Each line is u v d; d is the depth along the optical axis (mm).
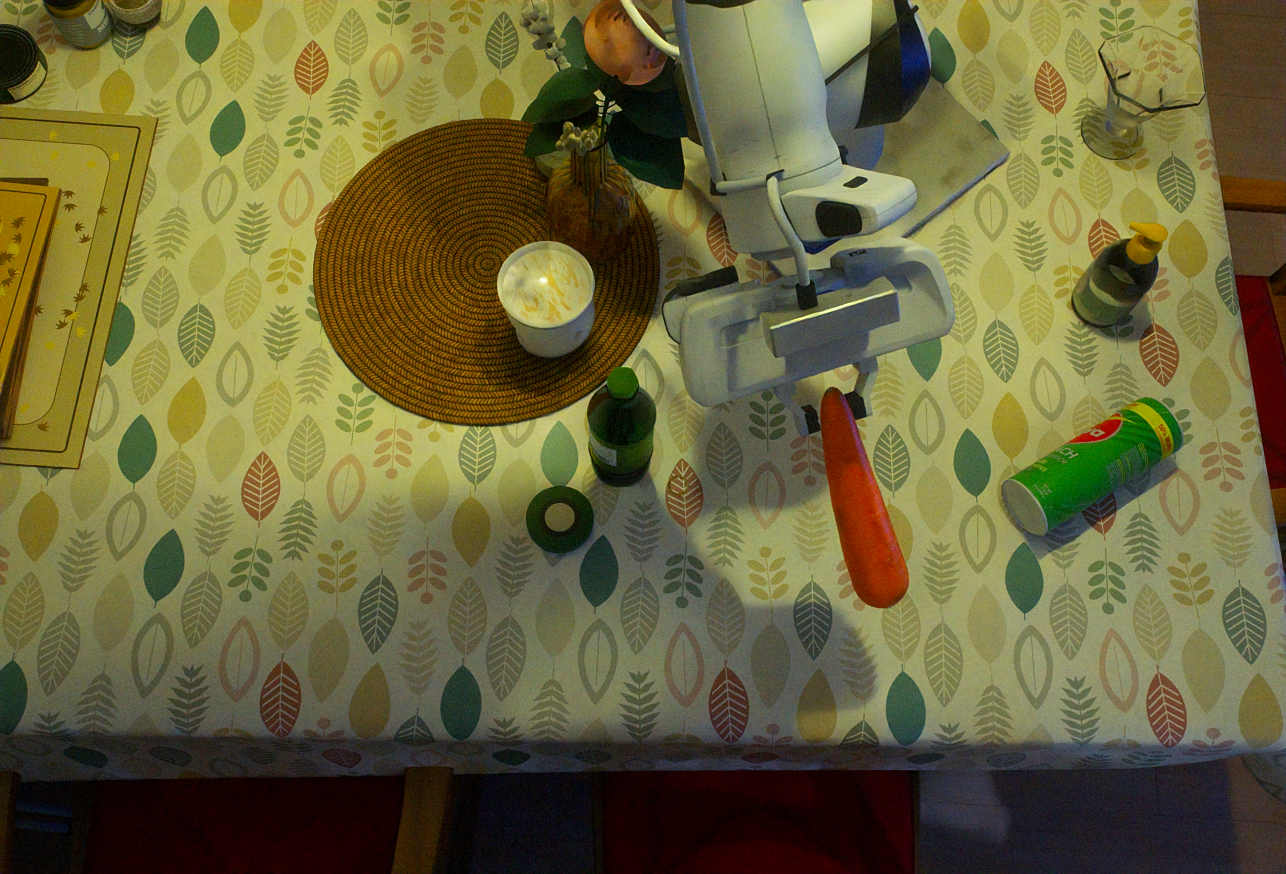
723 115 832
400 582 1254
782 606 1260
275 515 1273
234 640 1228
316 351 1334
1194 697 1242
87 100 1427
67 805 1910
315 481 1286
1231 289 1398
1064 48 1499
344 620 1239
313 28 1470
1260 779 1388
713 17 812
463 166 1411
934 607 1265
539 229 1387
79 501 1270
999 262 1400
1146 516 1306
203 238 1374
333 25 1472
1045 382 1353
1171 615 1271
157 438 1295
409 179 1402
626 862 1464
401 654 1229
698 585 1264
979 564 1282
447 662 1227
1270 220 2331
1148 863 1939
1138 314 1384
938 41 1496
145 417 1303
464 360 1331
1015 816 1955
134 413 1304
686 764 1347
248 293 1354
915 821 1521
